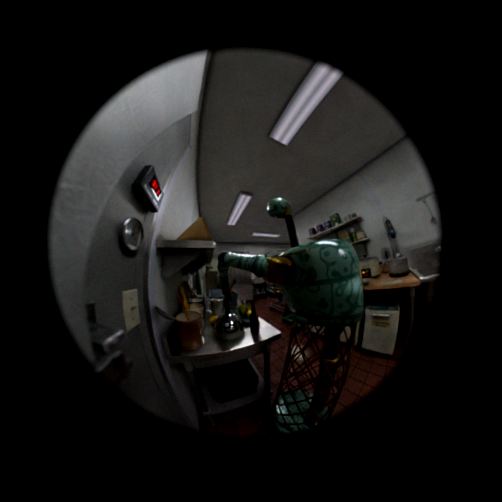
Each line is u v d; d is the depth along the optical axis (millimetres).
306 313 265
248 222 2805
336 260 227
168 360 209
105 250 104
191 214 1190
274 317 2015
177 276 651
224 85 251
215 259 7726
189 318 409
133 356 88
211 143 778
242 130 675
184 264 458
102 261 94
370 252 878
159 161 257
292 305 322
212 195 1636
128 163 77
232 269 3465
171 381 154
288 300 340
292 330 332
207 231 502
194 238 498
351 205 1137
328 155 830
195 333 332
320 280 243
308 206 2036
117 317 100
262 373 594
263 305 2955
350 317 157
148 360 127
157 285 340
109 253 115
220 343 369
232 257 390
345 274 206
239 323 471
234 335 416
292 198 1829
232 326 439
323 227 1605
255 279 3756
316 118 449
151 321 228
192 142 567
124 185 134
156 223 343
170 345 255
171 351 241
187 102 133
